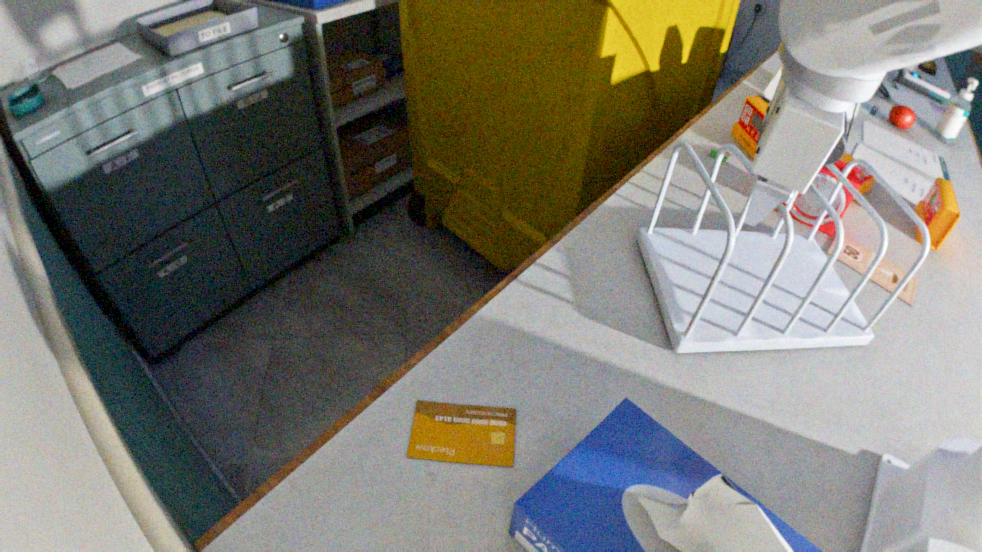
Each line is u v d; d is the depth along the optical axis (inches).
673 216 24.67
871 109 39.88
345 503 13.77
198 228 52.95
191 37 42.07
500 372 17.52
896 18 7.43
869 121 37.64
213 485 33.79
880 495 13.94
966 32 6.62
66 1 41.04
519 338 18.65
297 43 51.60
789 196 14.31
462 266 73.22
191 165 48.48
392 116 90.96
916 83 46.84
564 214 49.94
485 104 51.79
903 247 24.53
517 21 42.28
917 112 42.01
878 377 17.89
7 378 9.00
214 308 60.20
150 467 17.52
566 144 45.90
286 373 58.16
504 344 18.41
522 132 49.69
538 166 50.50
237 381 56.65
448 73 53.79
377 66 68.21
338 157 65.91
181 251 52.34
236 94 48.78
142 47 44.76
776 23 119.57
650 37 38.49
